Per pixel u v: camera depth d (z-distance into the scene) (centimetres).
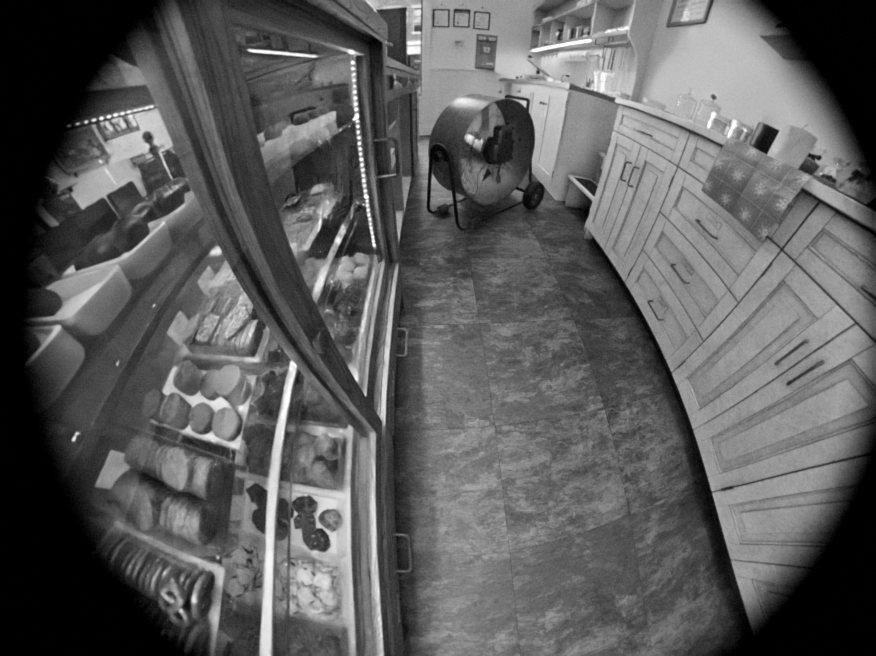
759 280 41.4
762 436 36.6
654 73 91.1
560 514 59.6
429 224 150.5
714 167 46.6
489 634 35.4
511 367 93.1
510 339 100.9
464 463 71.2
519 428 78.7
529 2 165.2
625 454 70.4
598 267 133.3
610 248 122.6
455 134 105.7
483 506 62.5
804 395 27.2
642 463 67.4
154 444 17.8
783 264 33.3
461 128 103.0
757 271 41.8
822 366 23.5
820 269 23.9
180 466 15.9
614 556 47.9
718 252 56.2
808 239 25.8
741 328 48.9
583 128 138.4
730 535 35.9
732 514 38.2
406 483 66.1
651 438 73.0
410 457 71.5
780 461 29.4
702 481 58.2
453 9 175.4
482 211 156.0
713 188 49.4
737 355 49.9
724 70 50.8
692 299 70.2
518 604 41.4
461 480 67.7
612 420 79.1
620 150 97.9
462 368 92.3
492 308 110.5
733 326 51.8
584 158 156.5
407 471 68.6
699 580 35.3
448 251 134.0
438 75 248.7
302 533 31.0
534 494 64.5
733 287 51.3
